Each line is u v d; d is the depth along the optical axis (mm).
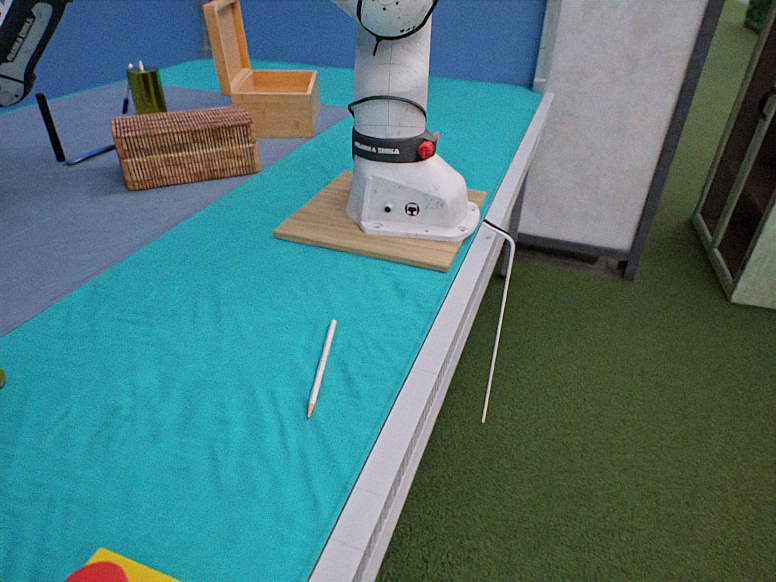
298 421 518
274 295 699
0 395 539
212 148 993
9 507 435
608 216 2028
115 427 507
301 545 412
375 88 740
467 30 1716
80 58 1554
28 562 397
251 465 474
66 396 540
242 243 815
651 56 1713
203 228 854
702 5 1601
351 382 565
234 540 415
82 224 856
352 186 858
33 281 714
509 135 1297
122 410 525
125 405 531
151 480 459
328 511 437
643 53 1716
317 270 753
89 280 719
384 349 611
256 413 525
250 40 1994
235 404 535
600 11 1697
